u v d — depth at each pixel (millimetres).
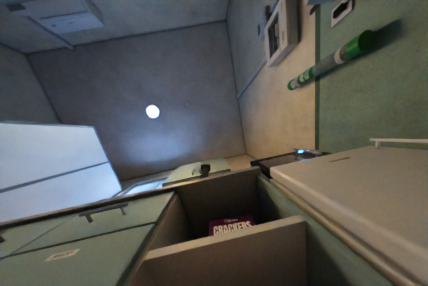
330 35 578
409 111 401
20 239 334
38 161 1020
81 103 2086
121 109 2163
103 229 301
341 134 624
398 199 184
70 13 1356
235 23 1658
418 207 165
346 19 508
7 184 848
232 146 2510
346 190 227
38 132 1058
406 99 402
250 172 466
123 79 2058
